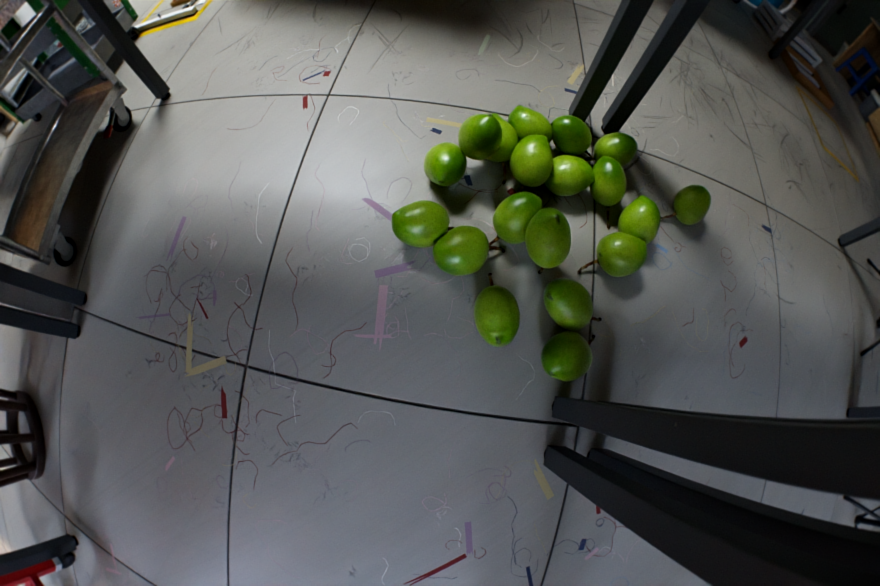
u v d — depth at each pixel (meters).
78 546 0.440
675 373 0.568
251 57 0.727
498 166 0.649
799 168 0.703
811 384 0.554
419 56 0.716
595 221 0.630
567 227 0.492
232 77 0.712
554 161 0.590
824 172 0.716
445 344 0.579
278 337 0.577
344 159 0.650
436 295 0.595
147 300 0.587
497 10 0.767
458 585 0.487
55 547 0.353
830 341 0.578
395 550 0.502
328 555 0.496
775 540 0.136
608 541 0.501
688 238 0.627
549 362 0.506
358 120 0.671
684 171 0.664
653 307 0.595
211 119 0.681
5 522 0.393
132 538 0.471
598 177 0.576
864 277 0.629
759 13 0.912
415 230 0.544
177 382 0.554
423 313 0.589
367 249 0.609
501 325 0.508
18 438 0.401
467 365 0.572
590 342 0.568
